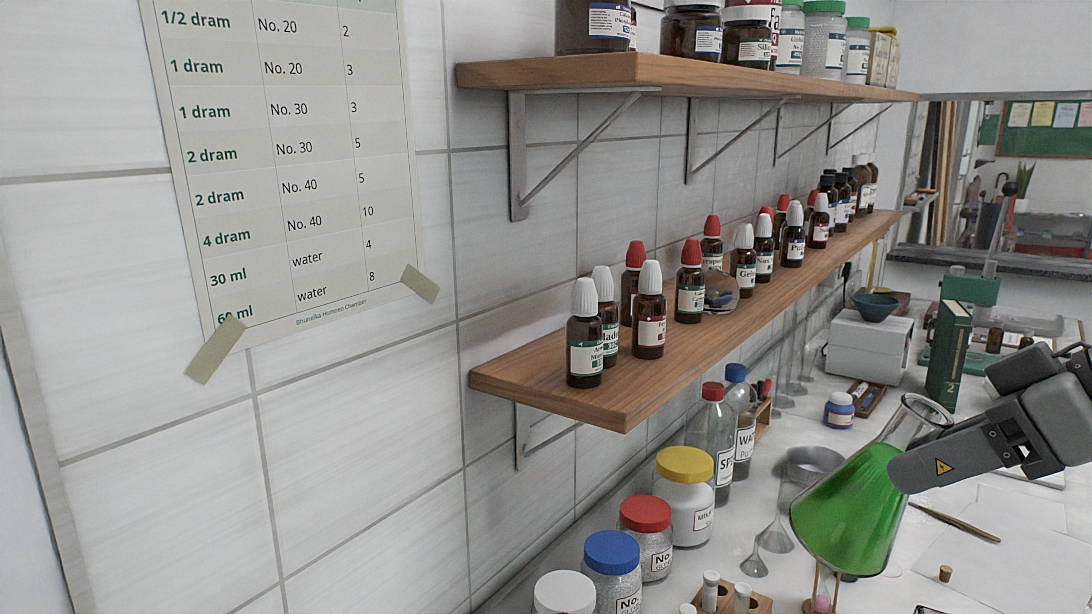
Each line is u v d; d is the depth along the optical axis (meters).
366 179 0.492
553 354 0.661
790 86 0.736
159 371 0.393
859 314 1.521
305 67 0.436
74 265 0.348
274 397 0.460
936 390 1.334
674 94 0.777
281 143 0.431
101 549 0.383
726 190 1.096
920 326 1.836
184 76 0.376
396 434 0.563
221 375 0.425
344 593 0.544
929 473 0.467
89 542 0.377
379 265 0.516
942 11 1.901
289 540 0.490
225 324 0.420
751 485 1.059
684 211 0.972
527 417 0.714
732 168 1.102
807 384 1.450
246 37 0.401
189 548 0.427
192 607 0.435
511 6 0.592
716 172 1.048
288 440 0.475
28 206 0.327
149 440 0.395
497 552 0.719
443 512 0.632
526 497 0.748
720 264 0.920
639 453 0.985
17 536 0.347
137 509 0.396
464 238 0.592
